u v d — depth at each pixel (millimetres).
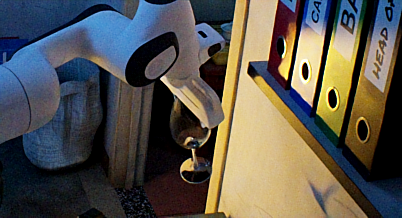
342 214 1459
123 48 1296
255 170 1860
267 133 1790
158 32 1305
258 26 1821
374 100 826
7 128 1119
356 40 859
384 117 811
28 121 1142
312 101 966
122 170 3208
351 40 869
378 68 816
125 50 1293
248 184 1902
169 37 1310
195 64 1403
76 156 3272
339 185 1471
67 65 3486
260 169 1832
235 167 1980
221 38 1431
